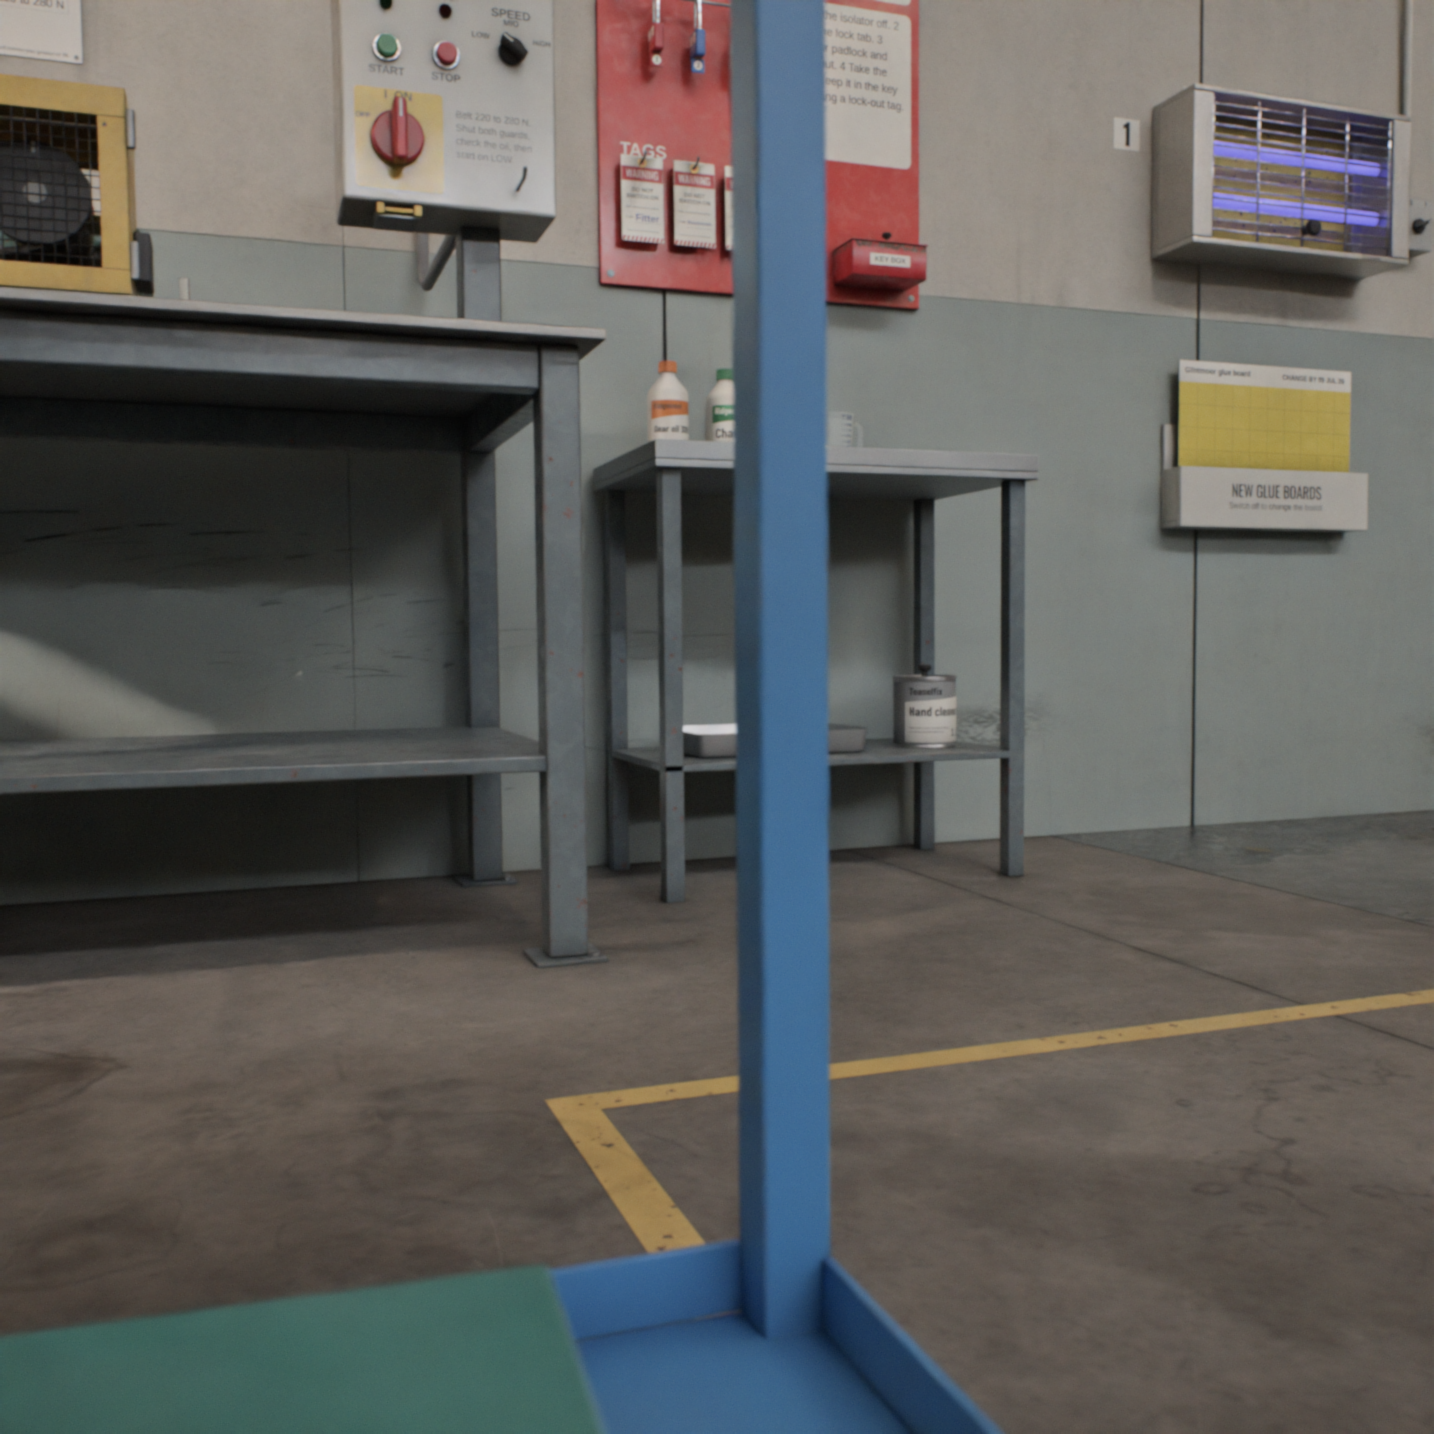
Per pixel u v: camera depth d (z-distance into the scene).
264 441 2.103
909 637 2.606
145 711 2.158
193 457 2.163
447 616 2.310
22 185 1.501
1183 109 2.637
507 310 2.317
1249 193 2.778
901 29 2.519
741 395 0.450
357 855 2.281
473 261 1.729
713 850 2.494
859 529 2.559
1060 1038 1.360
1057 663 2.720
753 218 0.435
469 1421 0.235
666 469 2.037
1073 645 2.730
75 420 2.013
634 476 2.145
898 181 2.533
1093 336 2.708
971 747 2.335
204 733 2.190
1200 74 2.769
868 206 2.515
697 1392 0.423
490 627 2.230
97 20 2.084
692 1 2.346
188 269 2.146
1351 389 2.932
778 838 0.446
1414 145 2.955
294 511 2.218
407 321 1.565
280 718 2.228
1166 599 2.800
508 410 1.876
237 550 2.192
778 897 0.448
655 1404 0.417
